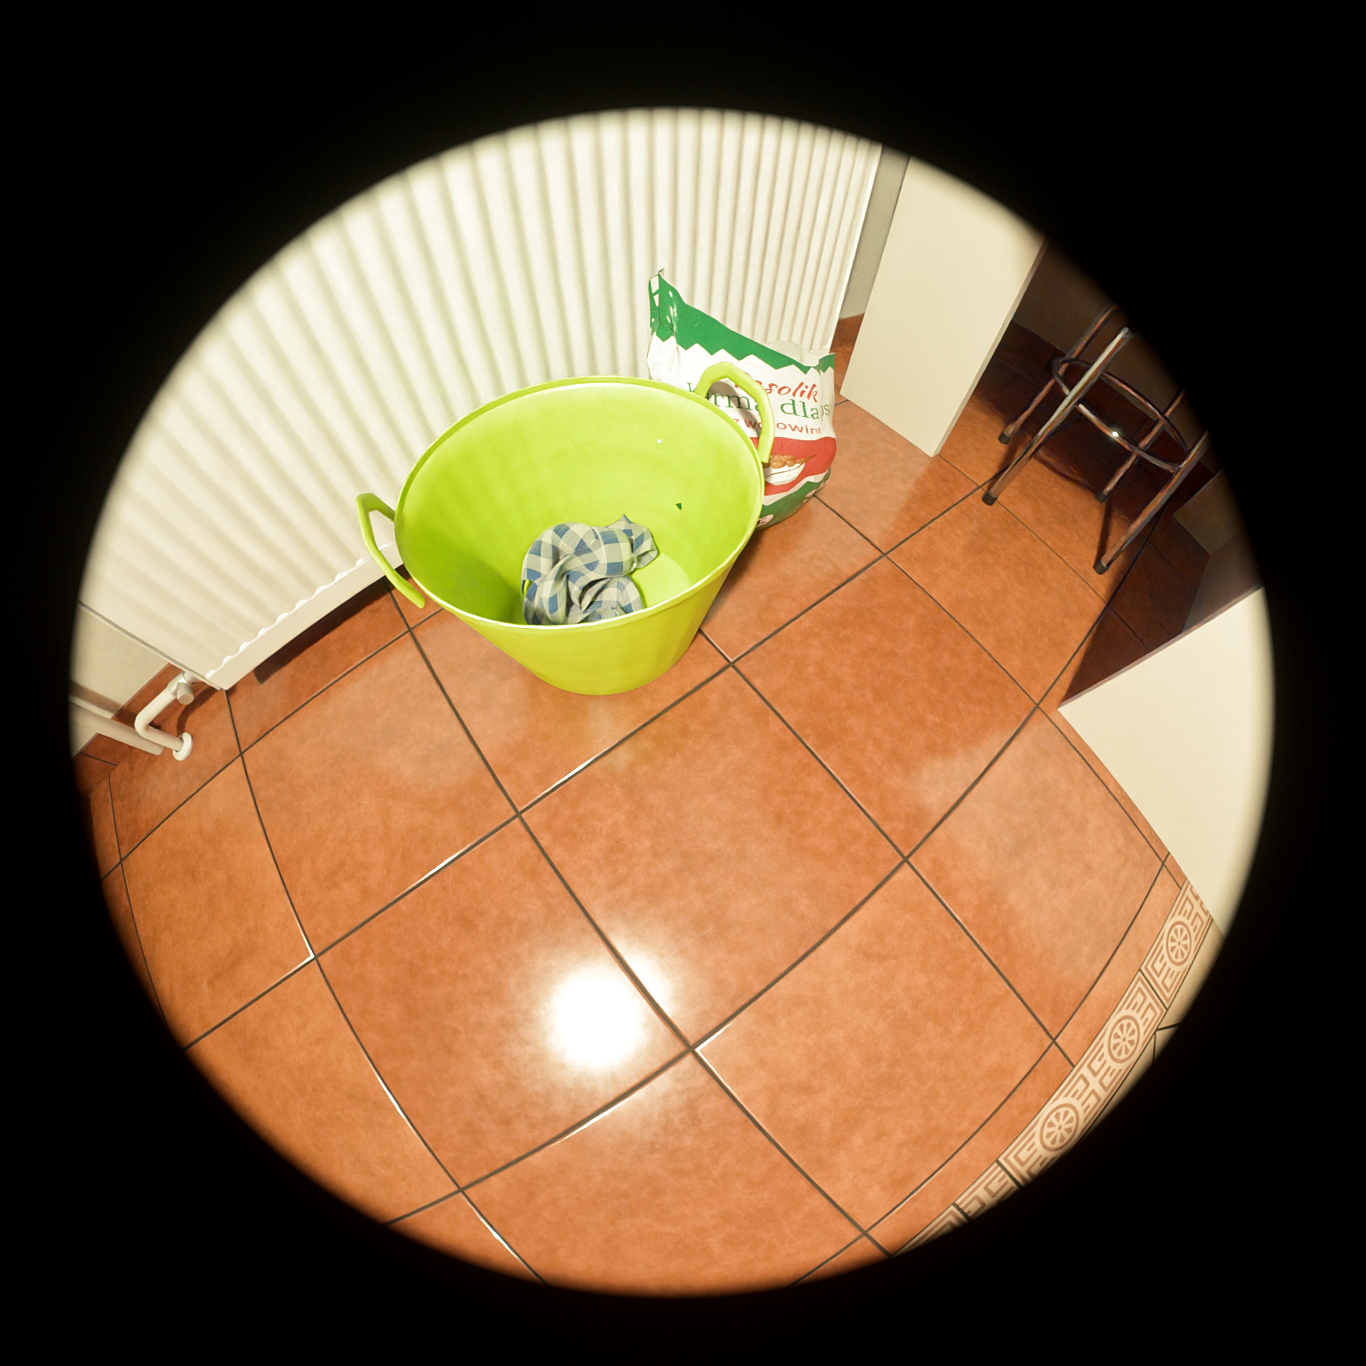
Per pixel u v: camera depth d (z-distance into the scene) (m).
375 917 0.472
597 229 0.369
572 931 0.474
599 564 0.586
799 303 0.617
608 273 0.426
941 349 0.617
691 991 0.451
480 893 0.487
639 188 0.348
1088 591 0.665
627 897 0.489
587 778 0.540
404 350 0.368
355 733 0.559
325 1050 0.403
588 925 0.477
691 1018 0.439
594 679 0.495
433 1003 0.437
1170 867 0.480
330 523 0.463
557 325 0.445
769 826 0.520
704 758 0.551
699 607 0.423
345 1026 0.418
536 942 0.468
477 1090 0.401
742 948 0.468
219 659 0.468
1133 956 0.437
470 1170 0.361
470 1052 0.418
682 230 0.419
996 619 0.634
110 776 0.518
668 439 0.515
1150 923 0.452
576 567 0.599
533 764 0.546
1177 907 0.456
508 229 0.322
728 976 0.457
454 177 0.256
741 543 0.367
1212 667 0.346
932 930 0.470
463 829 0.515
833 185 0.437
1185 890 0.465
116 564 0.294
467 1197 0.348
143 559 0.315
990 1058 0.406
